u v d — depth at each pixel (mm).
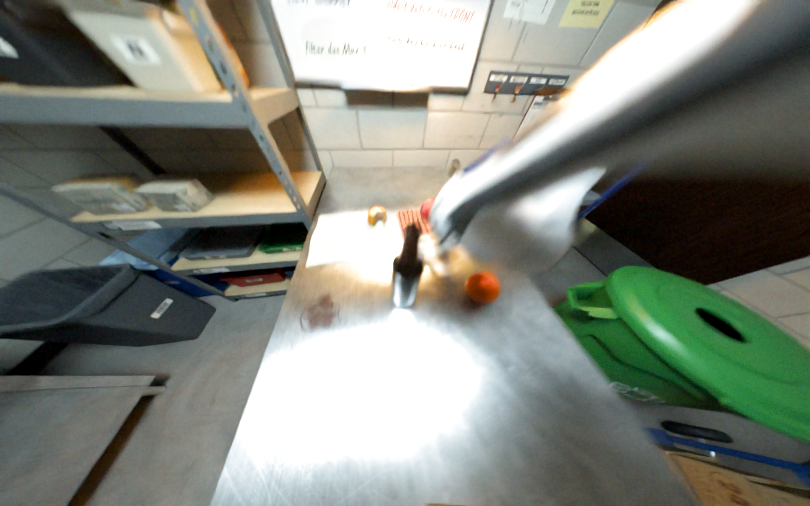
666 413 949
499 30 696
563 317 936
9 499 514
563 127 88
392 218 691
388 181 922
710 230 1078
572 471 261
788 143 53
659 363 579
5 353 873
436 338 384
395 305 434
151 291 883
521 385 332
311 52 662
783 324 948
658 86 60
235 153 902
